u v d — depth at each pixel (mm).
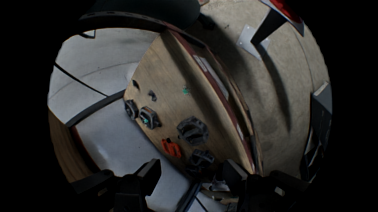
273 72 786
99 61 387
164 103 329
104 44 422
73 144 114
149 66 289
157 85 308
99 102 320
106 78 429
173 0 295
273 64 742
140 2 189
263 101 1008
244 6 495
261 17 481
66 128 96
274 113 973
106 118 374
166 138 422
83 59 256
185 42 245
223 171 77
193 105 281
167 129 386
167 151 457
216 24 835
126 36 650
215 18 789
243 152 272
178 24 594
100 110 355
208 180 469
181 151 418
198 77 237
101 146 293
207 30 926
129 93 415
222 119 258
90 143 243
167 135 407
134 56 679
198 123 274
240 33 772
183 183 553
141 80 335
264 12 395
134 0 150
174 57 239
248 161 278
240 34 779
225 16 719
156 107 358
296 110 731
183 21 575
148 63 285
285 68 657
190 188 522
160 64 267
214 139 302
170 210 346
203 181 503
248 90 1059
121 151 375
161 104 338
